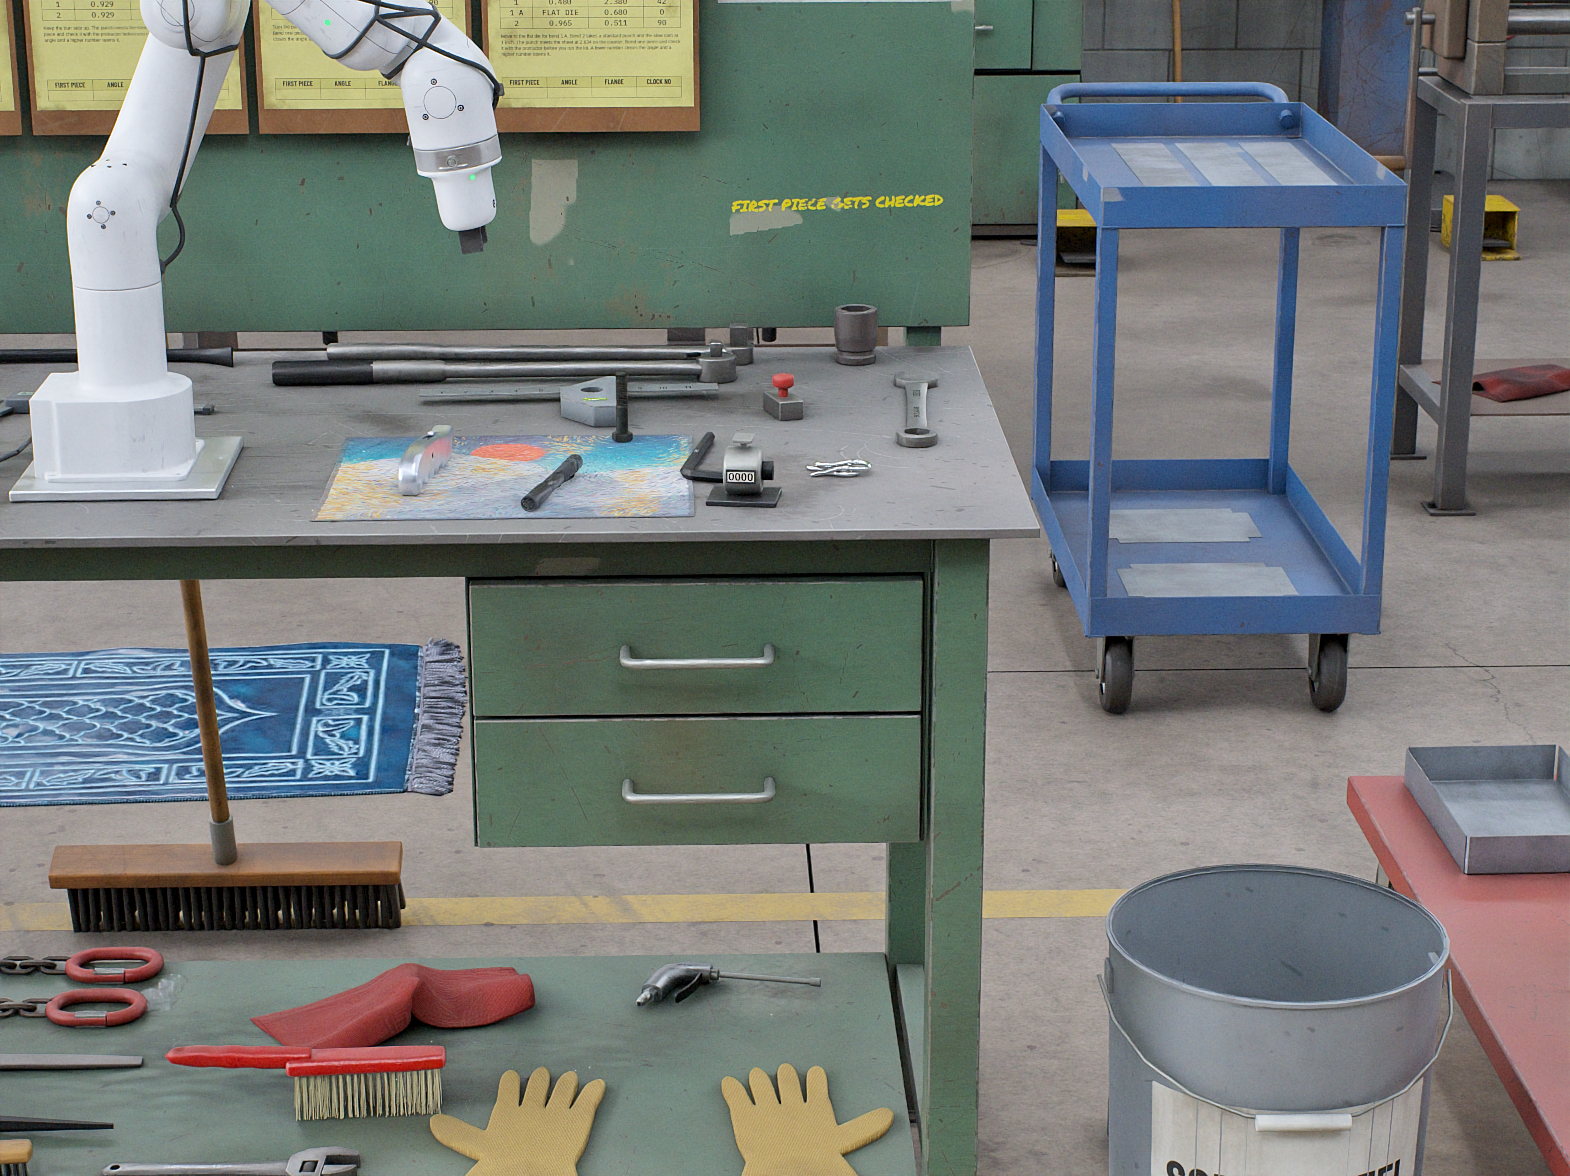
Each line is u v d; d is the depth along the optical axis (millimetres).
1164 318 7506
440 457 2829
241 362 3257
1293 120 5237
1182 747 4662
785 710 2756
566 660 2736
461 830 4348
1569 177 9334
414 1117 3095
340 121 3210
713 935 4001
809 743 2768
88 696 4874
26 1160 2942
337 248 3278
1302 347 7206
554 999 3358
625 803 2781
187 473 2781
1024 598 5370
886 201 3279
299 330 3305
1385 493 4629
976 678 2745
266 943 3979
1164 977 2901
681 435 2960
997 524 2671
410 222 3272
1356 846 4286
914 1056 3233
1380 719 4778
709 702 2752
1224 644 5128
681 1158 3012
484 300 3300
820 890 4141
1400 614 5280
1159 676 4974
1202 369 6998
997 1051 3676
